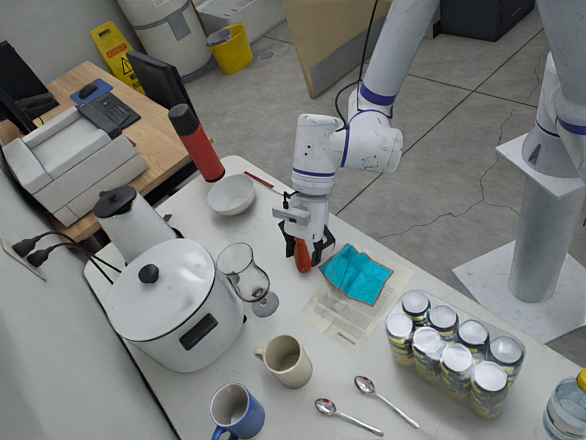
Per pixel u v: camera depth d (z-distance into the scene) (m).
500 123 2.234
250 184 1.240
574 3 0.619
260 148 2.714
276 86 3.175
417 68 2.790
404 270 0.952
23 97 2.289
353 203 2.163
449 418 0.735
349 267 0.956
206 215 1.275
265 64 3.462
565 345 1.449
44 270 0.973
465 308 0.855
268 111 2.978
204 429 0.847
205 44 3.645
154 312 0.811
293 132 2.724
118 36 3.434
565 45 0.680
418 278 0.929
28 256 0.897
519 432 0.694
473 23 2.750
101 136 1.390
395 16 0.813
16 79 2.233
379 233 1.988
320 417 0.798
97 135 1.397
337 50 2.811
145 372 0.974
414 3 0.779
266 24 3.811
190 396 0.903
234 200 1.271
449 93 2.522
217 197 1.258
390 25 0.830
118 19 3.611
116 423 0.662
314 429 0.787
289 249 1.031
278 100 3.036
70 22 3.404
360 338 0.877
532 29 2.699
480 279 1.679
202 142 1.264
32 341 0.624
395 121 2.497
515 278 1.530
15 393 0.481
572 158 0.866
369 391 0.799
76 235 1.415
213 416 0.764
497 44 2.704
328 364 0.860
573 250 1.661
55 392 0.565
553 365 0.743
